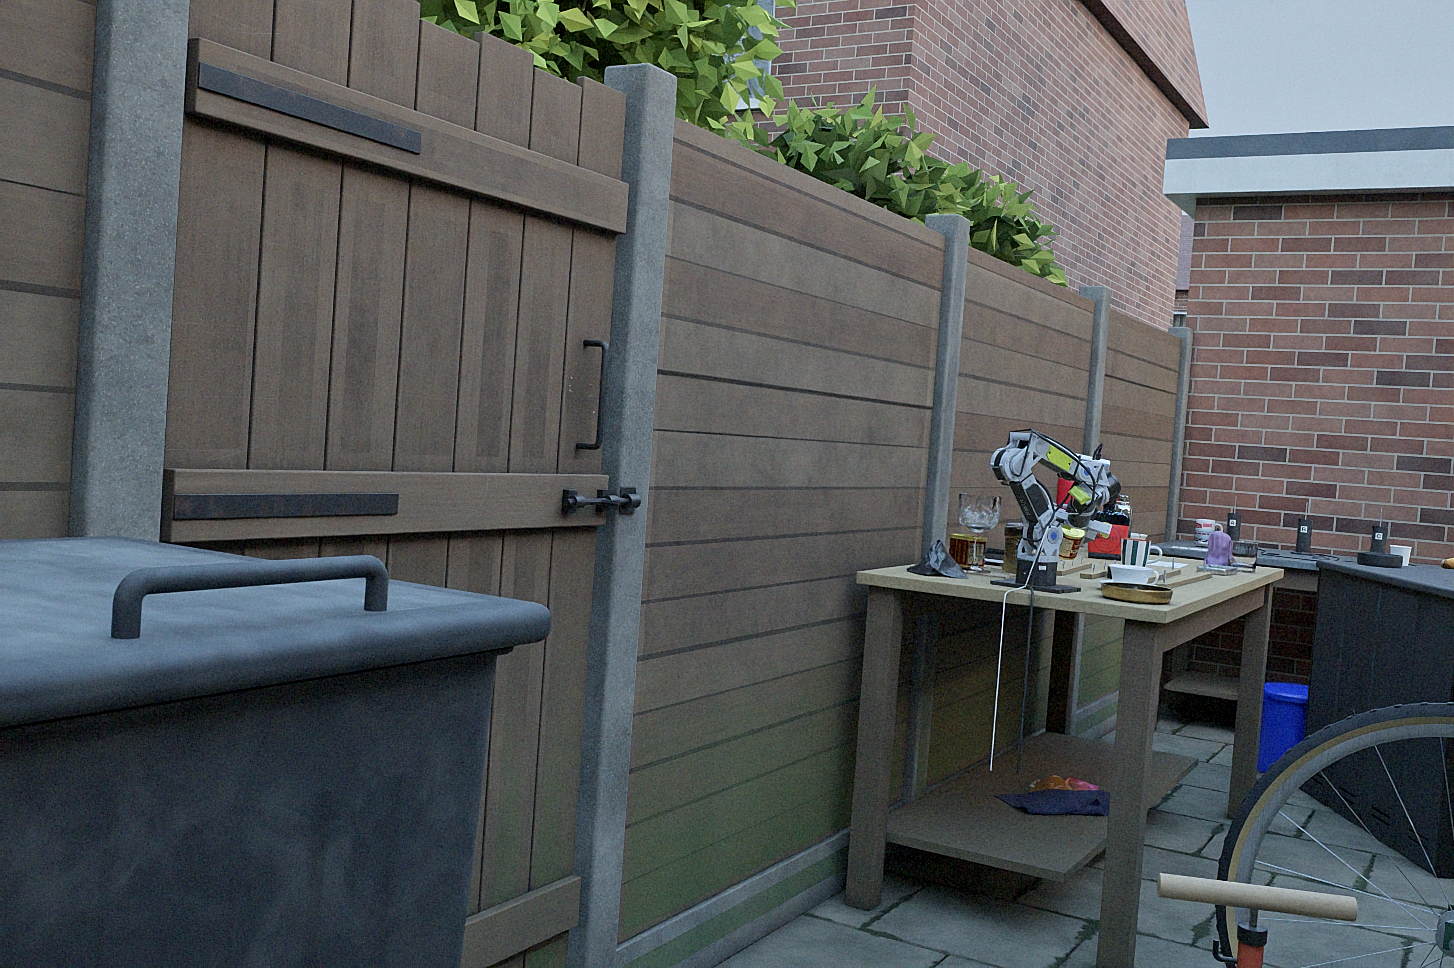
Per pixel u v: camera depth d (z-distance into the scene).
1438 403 5.943
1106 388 5.323
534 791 2.345
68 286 1.517
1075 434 5.004
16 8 1.440
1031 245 5.739
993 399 4.198
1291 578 5.561
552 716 2.365
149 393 1.582
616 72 2.435
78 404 1.535
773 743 3.101
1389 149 5.929
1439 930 2.017
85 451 1.528
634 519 2.478
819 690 3.289
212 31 1.653
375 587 0.948
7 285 1.457
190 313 1.659
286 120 1.733
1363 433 6.096
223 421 1.714
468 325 2.095
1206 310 6.444
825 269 3.132
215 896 0.837
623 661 2.485
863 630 3.487
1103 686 5.664
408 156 1.925
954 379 3.809
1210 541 4.306
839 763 3.426
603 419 2.336
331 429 1.871
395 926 0.982
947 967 3.024
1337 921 3.523
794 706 3.179
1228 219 6.394
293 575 0.880
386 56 1.902
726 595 2.858
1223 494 6.401
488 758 2.228
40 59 1.468
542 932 2.354
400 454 1.990
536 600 2.299
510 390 2.195
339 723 0.910
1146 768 3.030
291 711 0.872
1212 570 4.029
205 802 0.822
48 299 1.498
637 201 2.412
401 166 1.914
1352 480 6.118
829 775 3.379
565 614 2.373
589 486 2.366
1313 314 6.203
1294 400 6.244
